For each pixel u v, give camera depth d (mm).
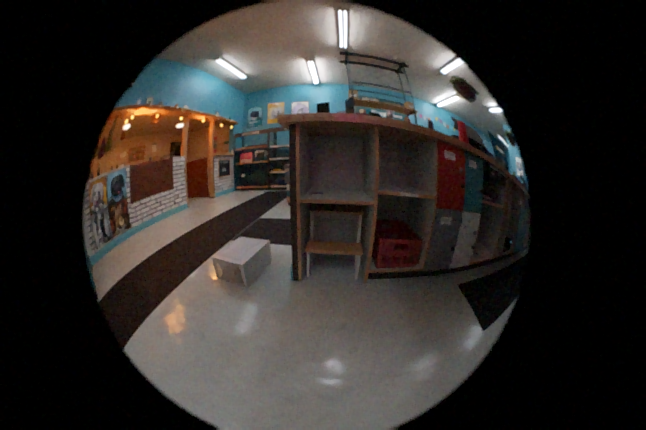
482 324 376
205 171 3942
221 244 1601
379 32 1128
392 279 1069
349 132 1048
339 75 3623
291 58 2694
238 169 5298
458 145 658
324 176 1335
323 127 937
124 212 1436
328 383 432
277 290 1019
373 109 4382
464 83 516
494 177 616
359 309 844
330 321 778
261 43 1831
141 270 955
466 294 704
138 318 481
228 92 3752
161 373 231
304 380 452
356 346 610
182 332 571
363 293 969
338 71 3367
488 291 590
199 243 1597
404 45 1269
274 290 1017
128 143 2382
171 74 1377
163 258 1226
